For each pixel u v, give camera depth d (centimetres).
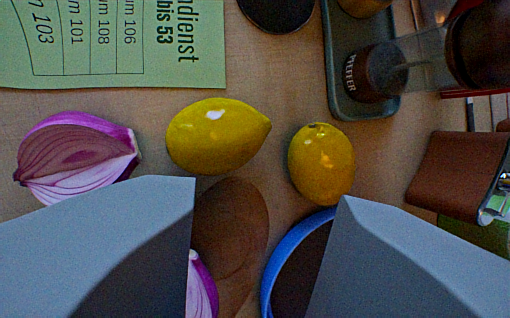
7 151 19.7
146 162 23.1
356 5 25.1
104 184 17.4
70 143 16.8
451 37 16.1
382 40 28.9
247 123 20.0
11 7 19.1
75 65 20.5
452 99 33.8
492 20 14.0
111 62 21.4
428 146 32.1
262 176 26.5
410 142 31.9
